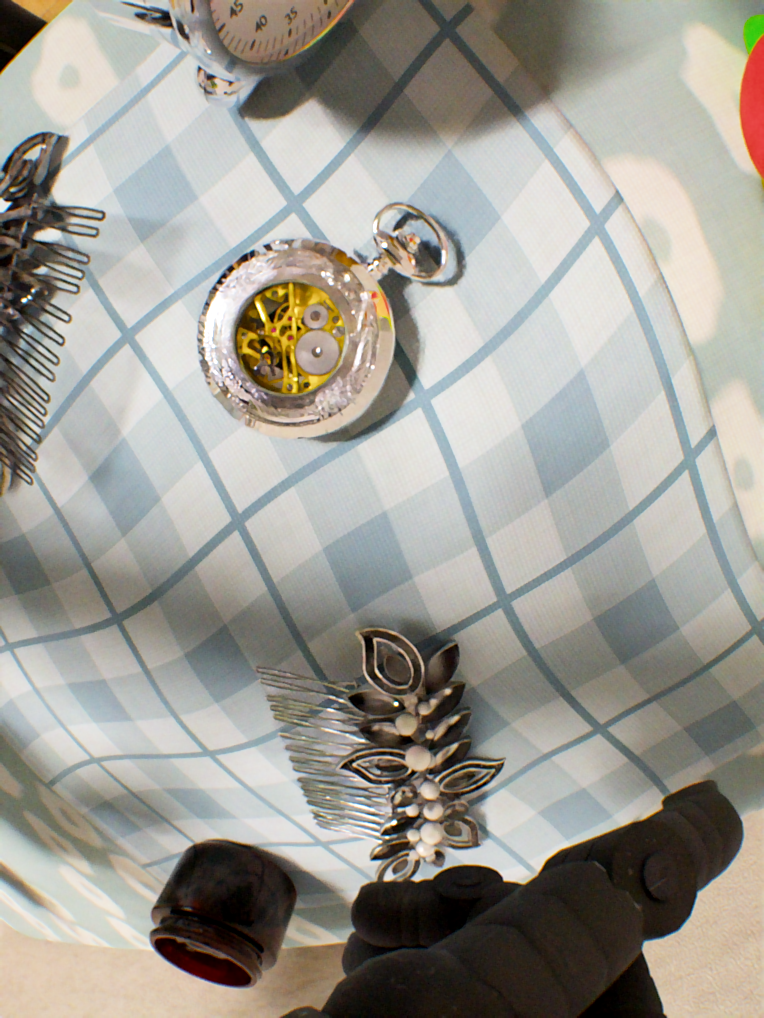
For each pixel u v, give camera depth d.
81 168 0.120
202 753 0.173
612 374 0.118
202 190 0.118
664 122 0.098
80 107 0.115
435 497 0.132
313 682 0.156
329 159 0.113
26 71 0.112
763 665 0.132
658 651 0.136
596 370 0.118
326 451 0.133
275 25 0.086
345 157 0.112
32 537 0.157
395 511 0.136
